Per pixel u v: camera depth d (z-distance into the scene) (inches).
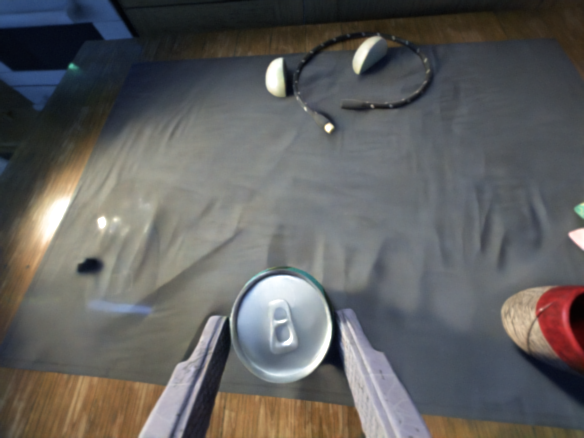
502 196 9.72
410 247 9.25
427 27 14.59
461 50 13.43
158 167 12.13
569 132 10.62
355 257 9.30
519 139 10.73
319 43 14.99
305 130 12.17
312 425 7.37
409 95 12.44
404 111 12.04
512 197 9.66
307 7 18.25
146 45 16.80
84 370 8.61
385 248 9.33
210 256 9.90
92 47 17.39
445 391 7.36
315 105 12.81
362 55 12.66
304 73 13.94
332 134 11.89
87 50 17.29
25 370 8.83
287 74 14.05
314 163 11.29
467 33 14.01
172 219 10.80
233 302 9.06
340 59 14.13
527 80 12.07
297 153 11.62
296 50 14.93
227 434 7.48
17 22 18.73
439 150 10.90
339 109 12.52
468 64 12.93
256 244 9.92
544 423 6.85
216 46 15.93
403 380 7.57
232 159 11.87
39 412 8.23
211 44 16.08
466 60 13.07
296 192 10.74
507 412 7.02
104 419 7.96
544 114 11.14
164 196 11.36
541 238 8.91
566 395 7.05
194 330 8.79
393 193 10.25
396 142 11.32
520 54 12.86
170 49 16.32
